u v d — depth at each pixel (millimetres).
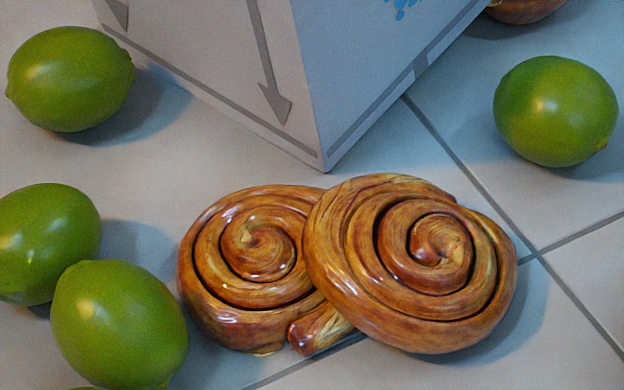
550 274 624
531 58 661
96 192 667
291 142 669
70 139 694
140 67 733
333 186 616
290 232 611
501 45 738
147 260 635
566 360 589
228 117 703
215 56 653
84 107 664
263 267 592
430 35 684
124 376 544
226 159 681
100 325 539
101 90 665
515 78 650
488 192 661
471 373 585
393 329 564
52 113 661
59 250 580
